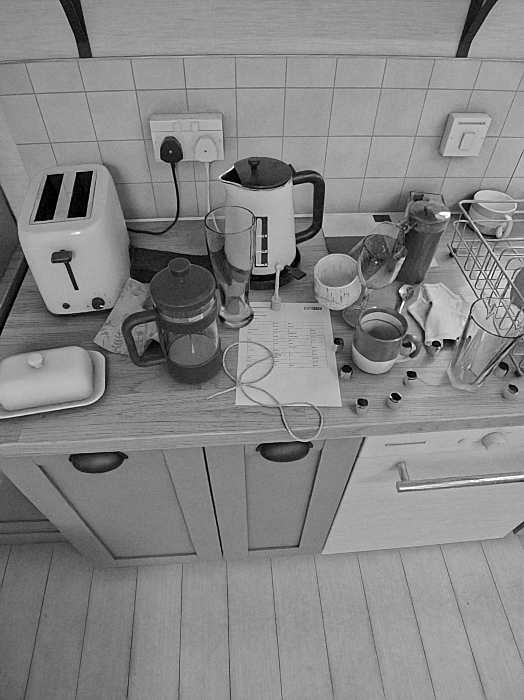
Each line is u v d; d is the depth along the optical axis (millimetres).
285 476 918
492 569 1435
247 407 748
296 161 1016
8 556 1431
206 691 1211
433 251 896
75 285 813
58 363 722
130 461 821
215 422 727
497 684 1227
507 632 1315
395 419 738
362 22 822
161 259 994
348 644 1293
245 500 976
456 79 903
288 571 1426
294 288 945
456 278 978
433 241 870
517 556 1462
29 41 800
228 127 946
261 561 1444
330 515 1086
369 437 814
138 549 1194
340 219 1114
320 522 1118
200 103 904
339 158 1018
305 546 1257
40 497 891
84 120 909
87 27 793
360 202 1109
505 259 1028
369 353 758
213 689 1215
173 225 1047
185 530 1110
